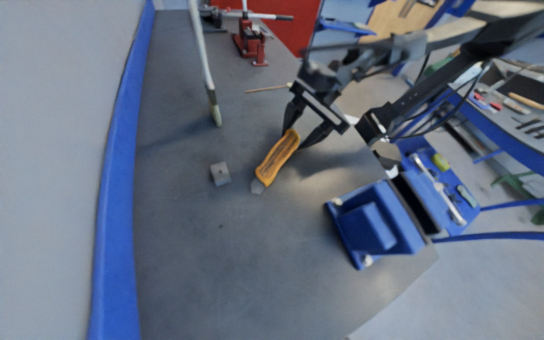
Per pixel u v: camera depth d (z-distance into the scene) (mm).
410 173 234
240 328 190
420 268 261
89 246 164
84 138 197
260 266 233
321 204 299
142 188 262
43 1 183
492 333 923
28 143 130
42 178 134
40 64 157
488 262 1188
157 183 271
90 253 163
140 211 243
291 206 288
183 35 571
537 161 648
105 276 152
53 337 114
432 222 198
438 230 191
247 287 216
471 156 1985
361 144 398
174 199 262
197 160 305
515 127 732
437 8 1881
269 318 201
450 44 226
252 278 223
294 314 207
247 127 367
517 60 1510
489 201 1585
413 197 219
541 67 1427
